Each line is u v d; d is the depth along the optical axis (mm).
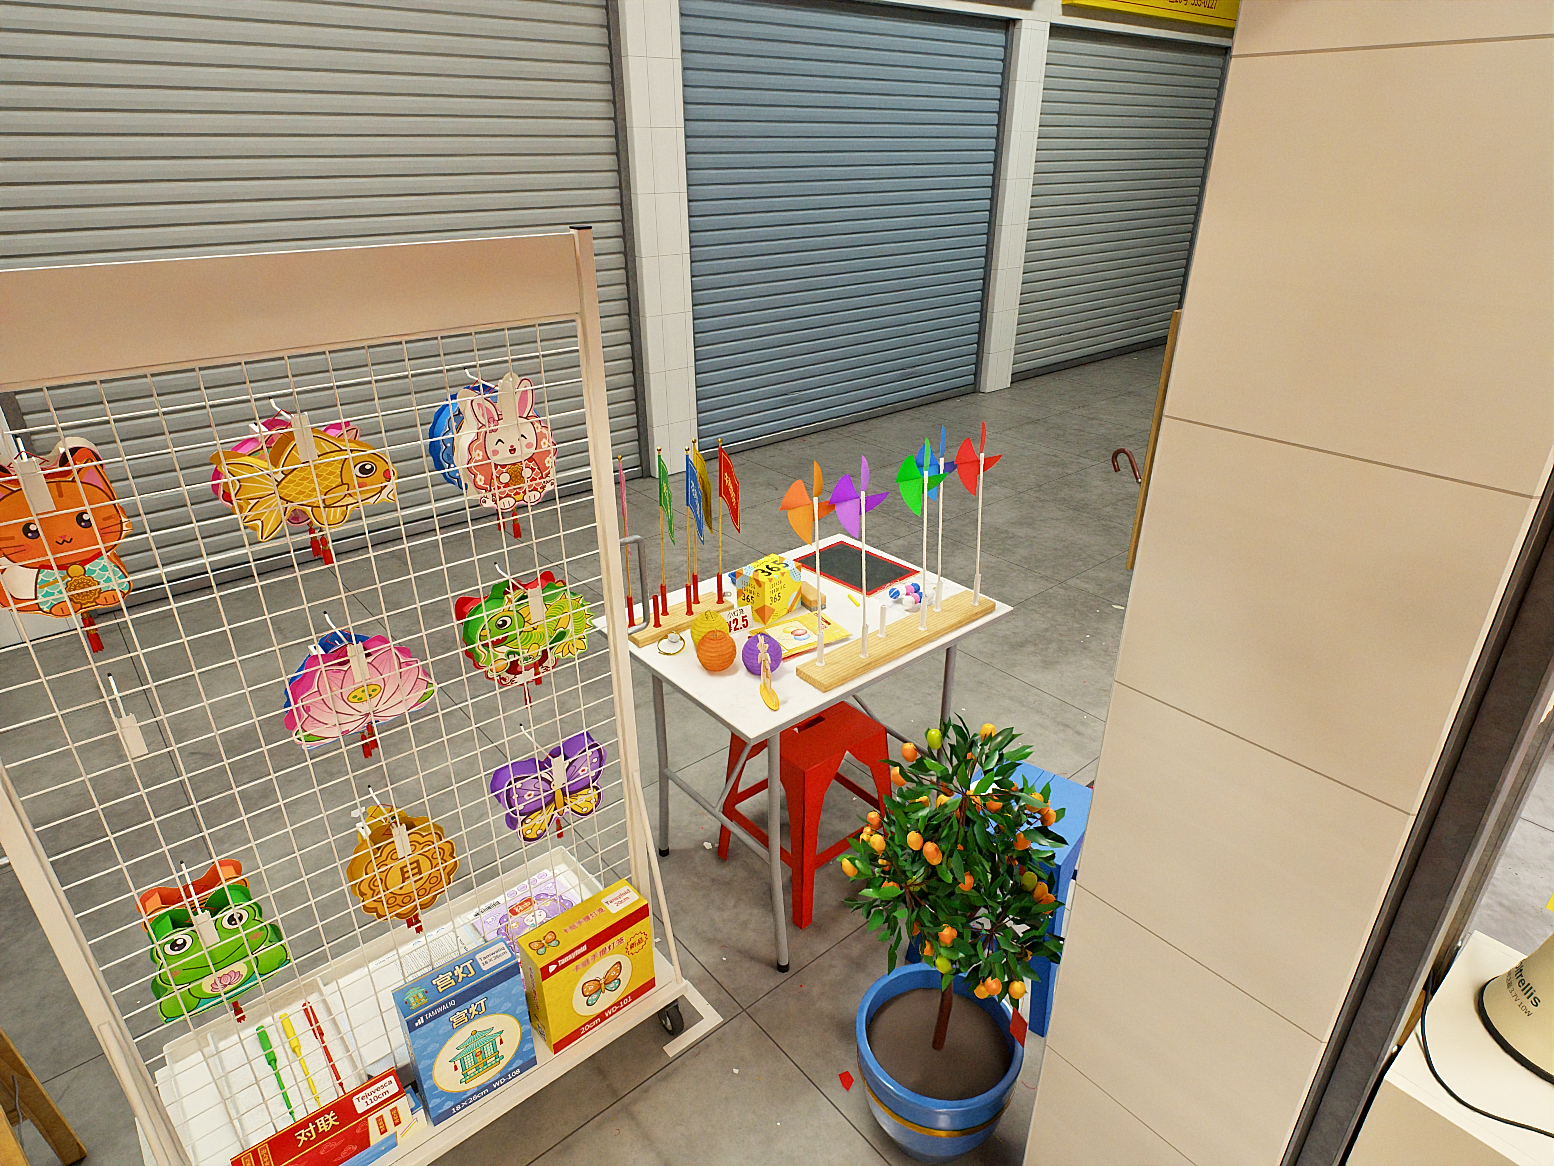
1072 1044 1224
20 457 3313
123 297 1029
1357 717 813
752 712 1755
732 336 5299
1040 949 1376
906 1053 1688
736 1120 1783
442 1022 1564
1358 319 723
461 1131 1635
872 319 6013
